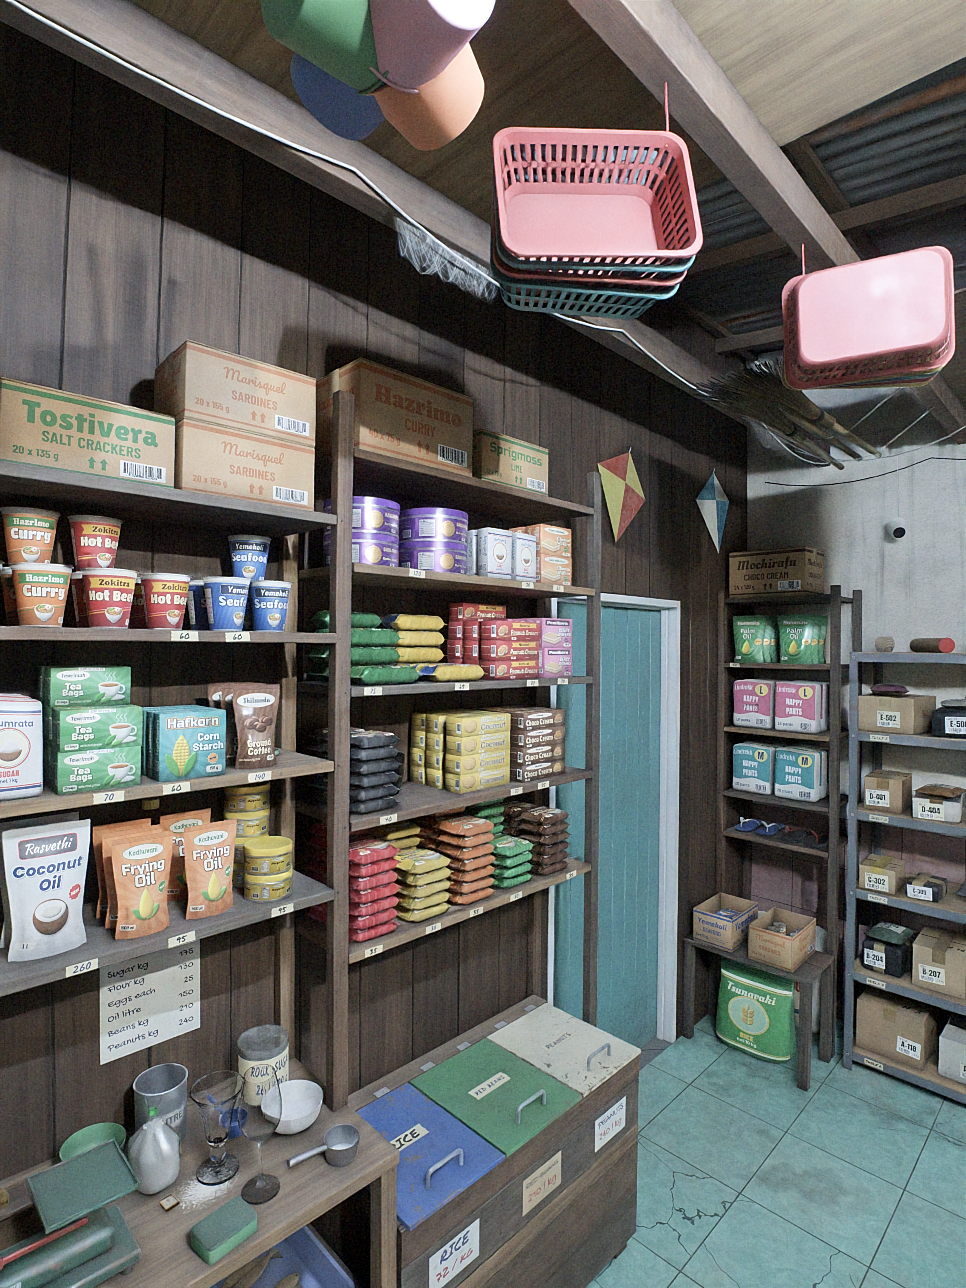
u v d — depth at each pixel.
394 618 1.814
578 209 1.104
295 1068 1.585
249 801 1.446
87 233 1.340
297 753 1.539
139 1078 1.349
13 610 1.166
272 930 1.631
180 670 1.477
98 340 1.357
